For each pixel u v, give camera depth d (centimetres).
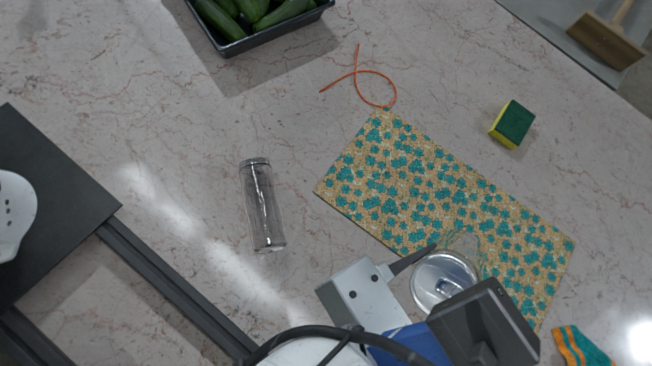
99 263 74.0
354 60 98.2
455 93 100.2
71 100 83.0
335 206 85.0
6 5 87.3
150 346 71.1
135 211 78.0
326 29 99.8
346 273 32.8
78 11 89.7
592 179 98.9
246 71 92.1
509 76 104.9
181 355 71.5
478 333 21.5
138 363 70.0
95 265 73.8
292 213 83.3
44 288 71.2
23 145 73.9
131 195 78.9
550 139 100.7
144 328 71.9
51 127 80.5
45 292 71.0
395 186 88.8
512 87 103.9
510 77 104.9
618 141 104.2
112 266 74.2
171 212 79.1
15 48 84.5
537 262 88.8
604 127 104.9
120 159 80.8
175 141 83.9
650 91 223.3
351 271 33.1
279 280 78.5
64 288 71.7
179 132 84.7
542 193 95.2
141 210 78.3
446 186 91.0
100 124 82.4
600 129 104.4
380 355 28.4
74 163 74.5
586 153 101.2
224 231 79.7
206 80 89.7
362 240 84.0
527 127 96.7
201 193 81.4
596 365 82.1
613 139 104.1
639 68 227.6
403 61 100.7
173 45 91.1
